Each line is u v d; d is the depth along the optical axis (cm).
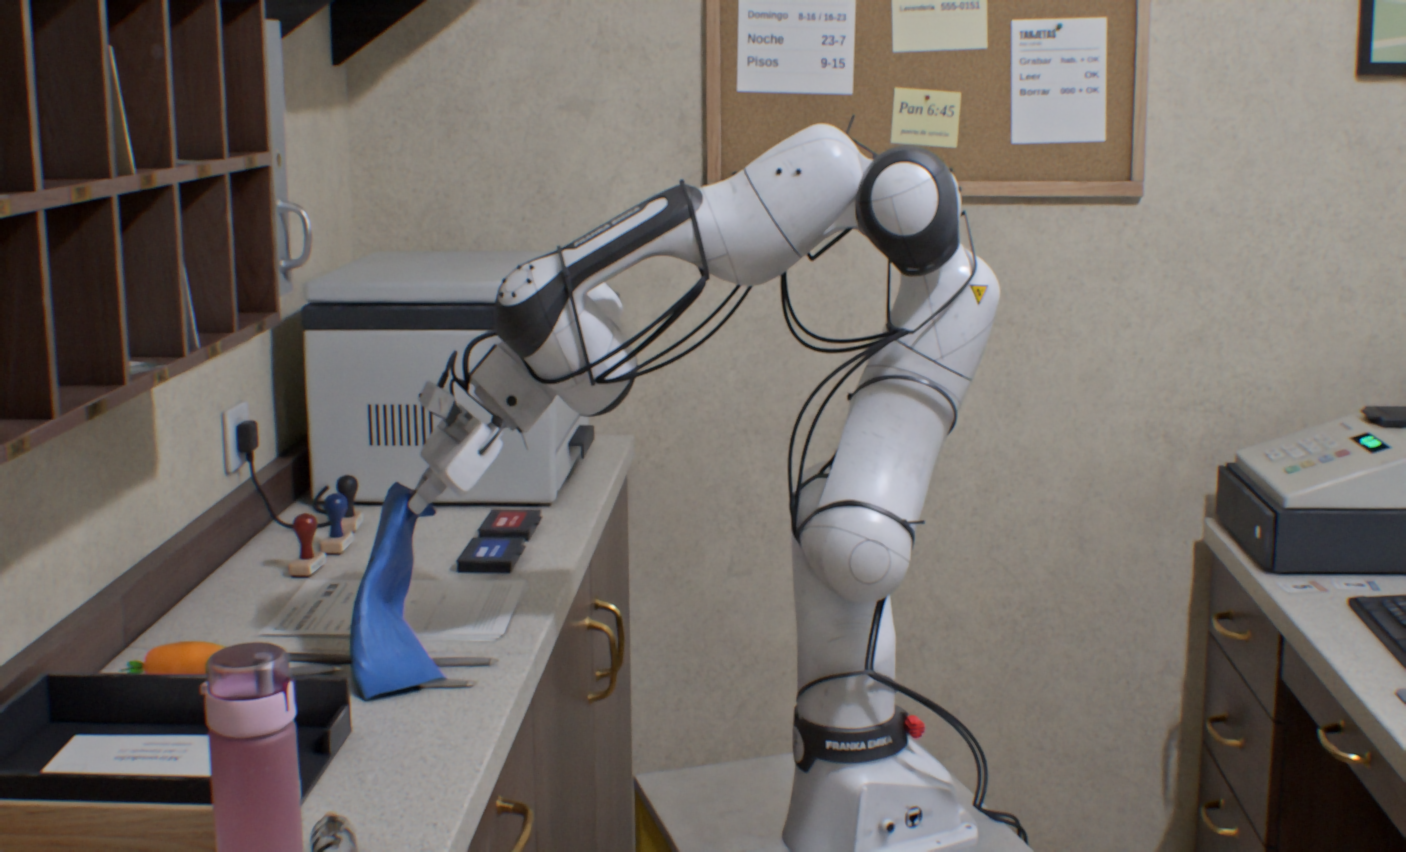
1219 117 292.8
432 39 296.7
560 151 299.3
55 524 181.8
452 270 260.2
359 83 298.7
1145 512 306.7
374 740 166.0
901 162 165.5
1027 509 307.6
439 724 170.0
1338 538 264.7
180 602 209.0
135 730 166.8
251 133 191.1
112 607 189.2
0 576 169.1
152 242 163.5
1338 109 291.5
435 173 301.1
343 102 296.8
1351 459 270.8
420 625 199.2
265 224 193.0
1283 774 262.5
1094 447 304.8
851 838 177.4
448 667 186.2
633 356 177.1
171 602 207.3
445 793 153.8
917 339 171.0
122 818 137.8
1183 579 308.7
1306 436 290.1
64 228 148.4
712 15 291.3
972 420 305.0
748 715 317.6
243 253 193.7
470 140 299.7
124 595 192.6
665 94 296.6
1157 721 314.1
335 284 248.0
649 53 295.4
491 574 220.2
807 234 174.3
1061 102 292.1
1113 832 318.6
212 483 231.2
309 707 167.2
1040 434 304.9
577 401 180.3
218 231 178.2
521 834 166.6
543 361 176.3
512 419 186.4
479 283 247.1
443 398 181.9
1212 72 291.4
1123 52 290.1
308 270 276.3
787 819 184.4
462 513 250.2
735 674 316.2
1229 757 287.9
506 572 220.4
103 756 158.9
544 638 197.2
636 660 316.6
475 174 300.8
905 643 313.5
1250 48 290.3
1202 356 300.8
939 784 182.0
